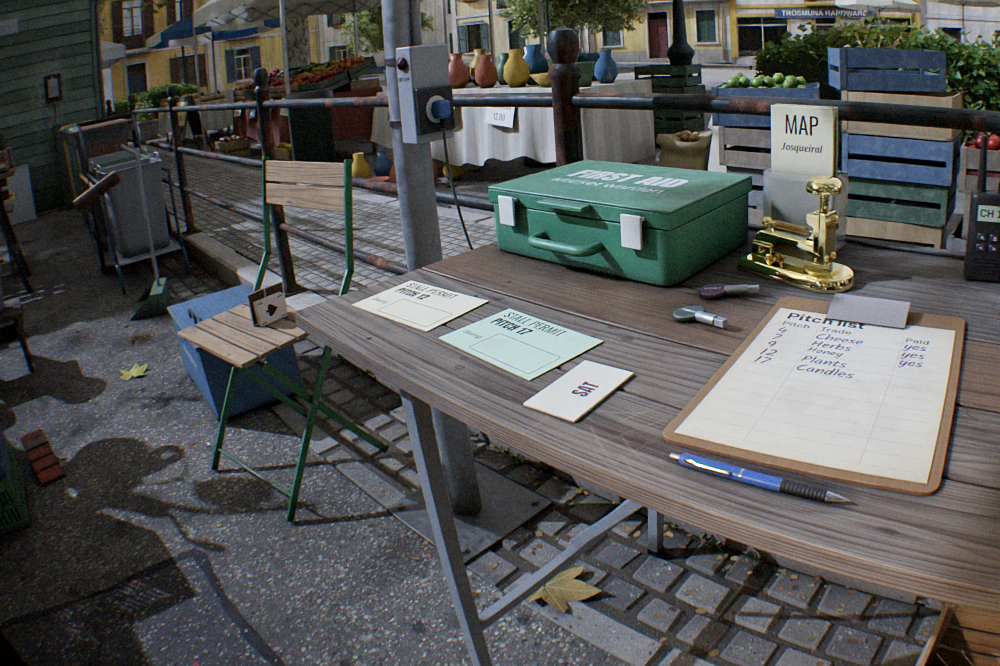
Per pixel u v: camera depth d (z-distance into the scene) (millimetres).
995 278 709
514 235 962
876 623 967
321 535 1324
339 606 1097
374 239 3427
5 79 4671
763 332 653
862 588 1074
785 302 725
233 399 1808
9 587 833
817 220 764
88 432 1610
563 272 889
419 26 1179
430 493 770
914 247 878
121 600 953
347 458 1662
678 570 1219
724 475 430
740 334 665
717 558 1242
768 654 951
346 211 1545
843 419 478
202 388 1867
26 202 4992
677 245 800
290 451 1673
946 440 424
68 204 5369
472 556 1281
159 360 2198
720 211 879
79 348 2234
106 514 1237
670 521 1379
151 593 1007
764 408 512
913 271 788
